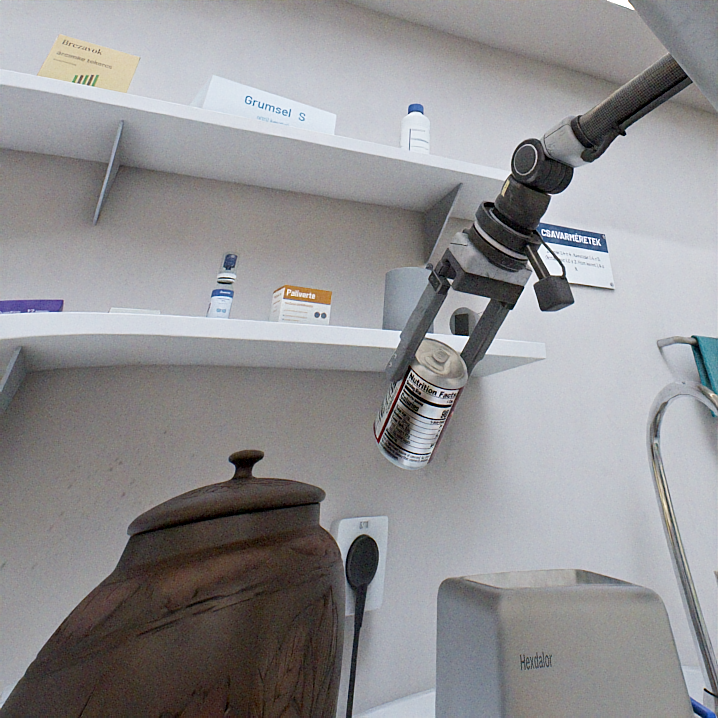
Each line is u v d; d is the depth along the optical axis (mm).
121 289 848
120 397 787
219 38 1146
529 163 529
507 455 967
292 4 1277
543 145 526
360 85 1240
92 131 845
